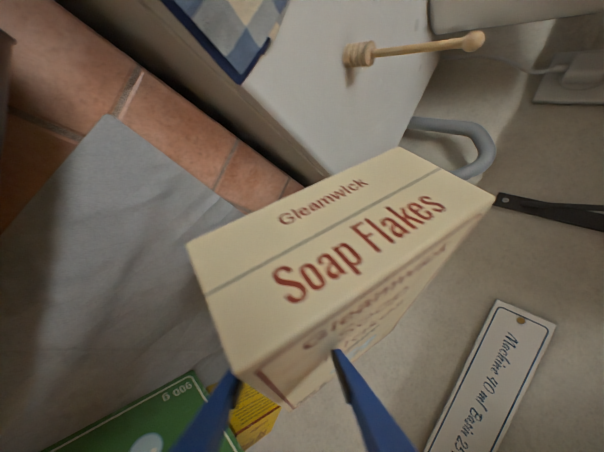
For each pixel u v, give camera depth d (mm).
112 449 227
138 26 154
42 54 140
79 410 231
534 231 324
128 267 217
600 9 236
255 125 237
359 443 368
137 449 231
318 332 84
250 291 82
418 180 117
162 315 261
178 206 231
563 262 301
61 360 204
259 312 77
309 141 233
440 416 318
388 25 260
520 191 344
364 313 106
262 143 292
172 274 252
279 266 89
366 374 388
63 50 146
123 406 263
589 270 287
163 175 211
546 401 278
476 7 280
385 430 66
